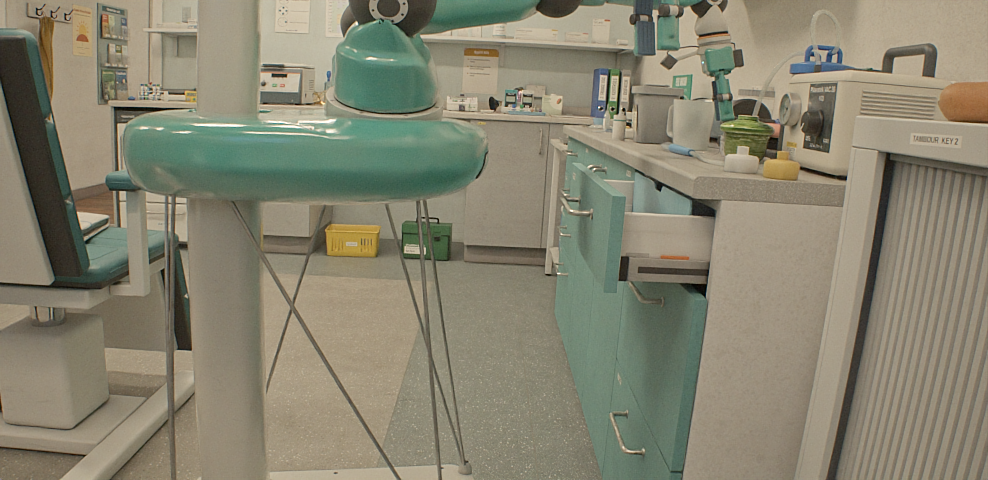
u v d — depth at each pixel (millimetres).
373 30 884
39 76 1317
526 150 4016
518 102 4221
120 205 4065
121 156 3960
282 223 4098
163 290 2104
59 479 1643
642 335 1315
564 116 4119
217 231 1046
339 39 4493
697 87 3132
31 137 1356
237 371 1098
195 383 1110
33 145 1365
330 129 880
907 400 731
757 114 1752
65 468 1695
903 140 725
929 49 997
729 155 1057
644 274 1022
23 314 2818
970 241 646
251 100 1044
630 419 1364
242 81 1025
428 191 963
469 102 4061
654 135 1706
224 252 1055
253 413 1128
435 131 934
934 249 704
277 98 4010
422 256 1065
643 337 1306
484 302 3400
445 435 2036
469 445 1983
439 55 4517
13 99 1315
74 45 5444
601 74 4217
